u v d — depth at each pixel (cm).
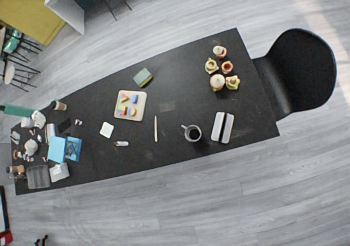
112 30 194.2
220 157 144.0
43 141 104.2
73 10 187.4
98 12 207.3
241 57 77.3
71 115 99.4
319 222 115.1
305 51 69.2
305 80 75.1
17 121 227.2
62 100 103.5
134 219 156.3
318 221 115.5
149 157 82.6
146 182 157.9
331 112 123.6
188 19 169.0
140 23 184.4
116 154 87.5
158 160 81.3
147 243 150.0
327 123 123.8
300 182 124.4
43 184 99.5
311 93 73.0
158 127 83.4
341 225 109.2
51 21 204.4
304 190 122.7
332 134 121.5
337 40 126.9
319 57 63.0
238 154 140.5
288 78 86.6
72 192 179.3
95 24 204.6
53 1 138.6
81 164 92.8
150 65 89.1
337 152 118.6
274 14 146.2
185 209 145.6
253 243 127.2
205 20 163.9
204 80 80.5
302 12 138.7
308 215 118.7
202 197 143.4
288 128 132.4
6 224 207.0
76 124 97.4
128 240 155.2
